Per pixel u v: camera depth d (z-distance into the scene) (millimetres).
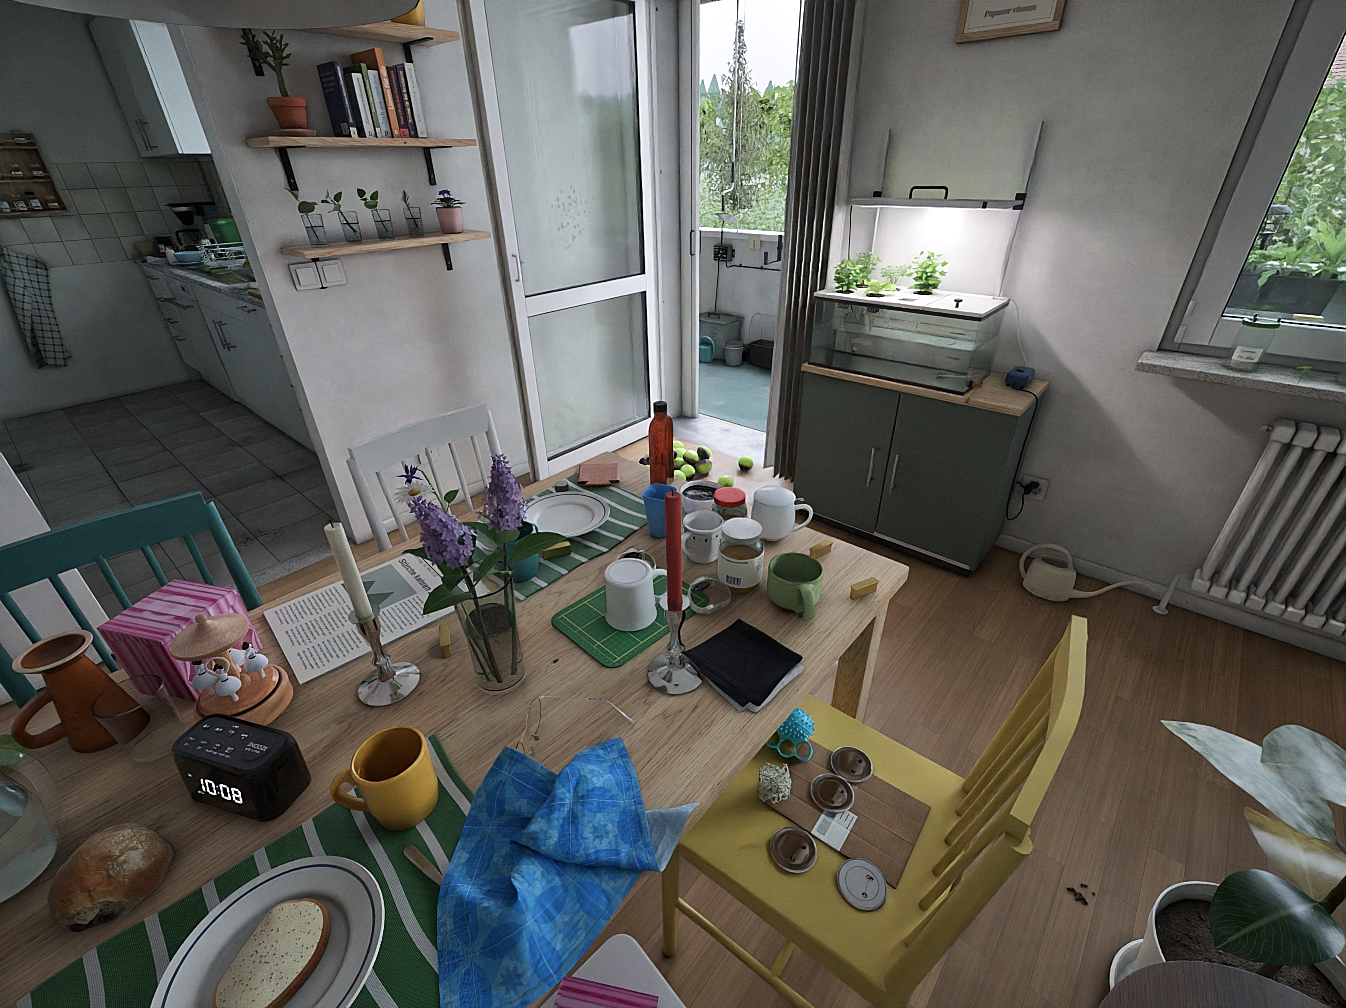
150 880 640
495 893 638
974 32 1897
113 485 3162
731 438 3529
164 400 4328
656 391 3509
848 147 2141
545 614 1042
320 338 2247
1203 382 1880
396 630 1005
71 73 3766
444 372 2667
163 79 3402
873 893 908
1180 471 2008
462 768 779
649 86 2836
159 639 827
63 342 4076
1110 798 1524
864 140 2251
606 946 858
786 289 2572
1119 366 2006
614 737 816
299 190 2050
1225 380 1724
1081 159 1863
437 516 678
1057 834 1446
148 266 3988
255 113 1899
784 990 1013
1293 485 1789
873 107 2187
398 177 2271
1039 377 2175
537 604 1066
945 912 677
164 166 4218
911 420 2193
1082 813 1490
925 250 2260
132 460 3434
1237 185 1682
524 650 966
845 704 1294
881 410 2256
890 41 2073
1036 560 2215
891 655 1975
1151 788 1545
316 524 2775
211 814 730
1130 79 1724
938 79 2025
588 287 2886
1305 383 1639
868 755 1123
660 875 1380
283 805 721
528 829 667
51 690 772
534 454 2990
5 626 1800
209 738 728
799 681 897
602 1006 699
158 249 4333
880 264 2389
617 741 808
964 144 2049
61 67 3729
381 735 715
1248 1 1530
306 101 1986
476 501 2936
